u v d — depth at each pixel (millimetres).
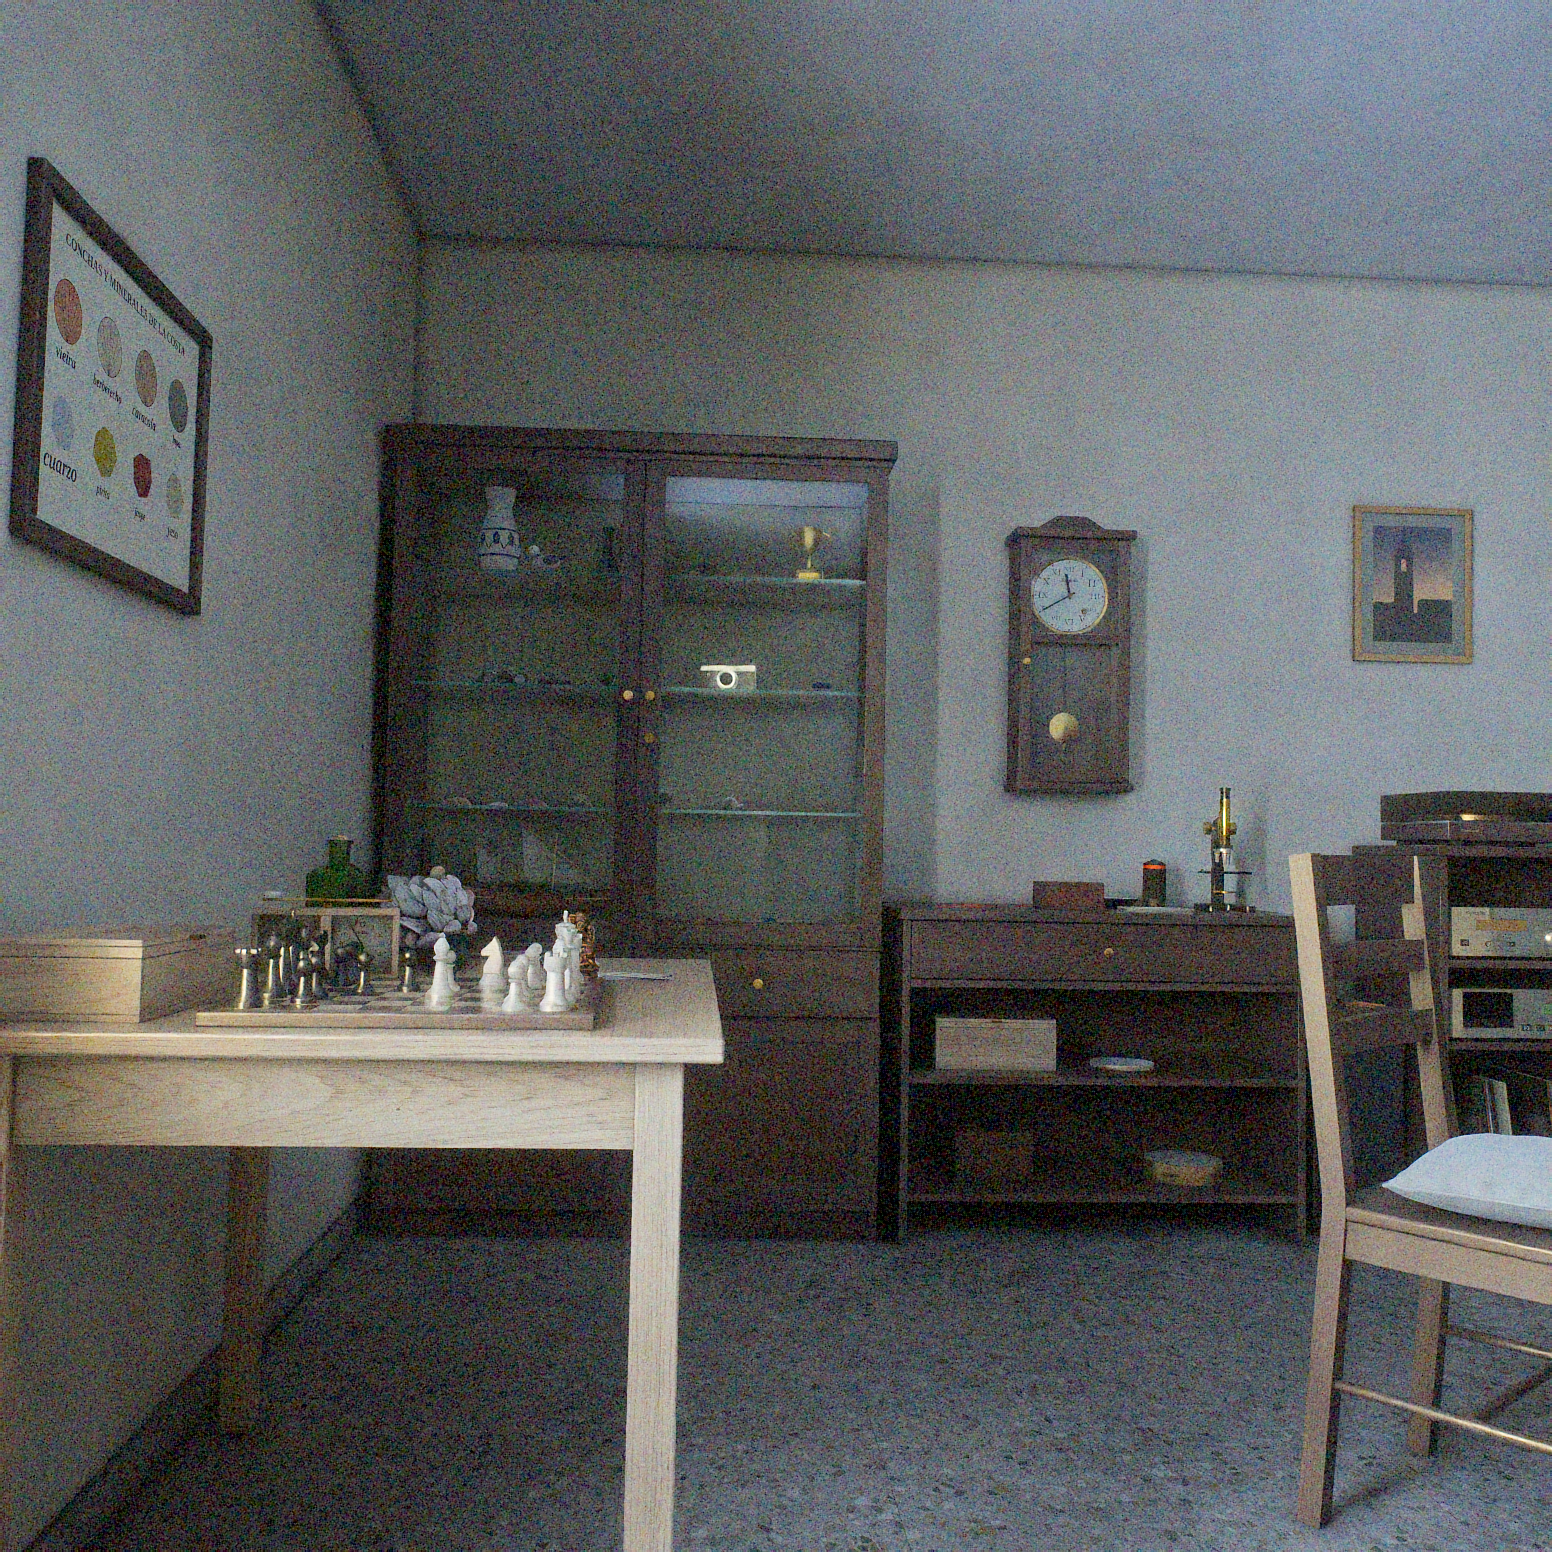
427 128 3329
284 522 2700
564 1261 3217
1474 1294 3109
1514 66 2977
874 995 3453
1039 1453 2241
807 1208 3413
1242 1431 2343
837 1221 3455
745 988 3432
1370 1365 2660
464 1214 3403
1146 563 3997
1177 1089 3897
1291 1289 3118
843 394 3972
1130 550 3853
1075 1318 2895
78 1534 1845
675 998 1795
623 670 3459
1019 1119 3867
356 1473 2122
